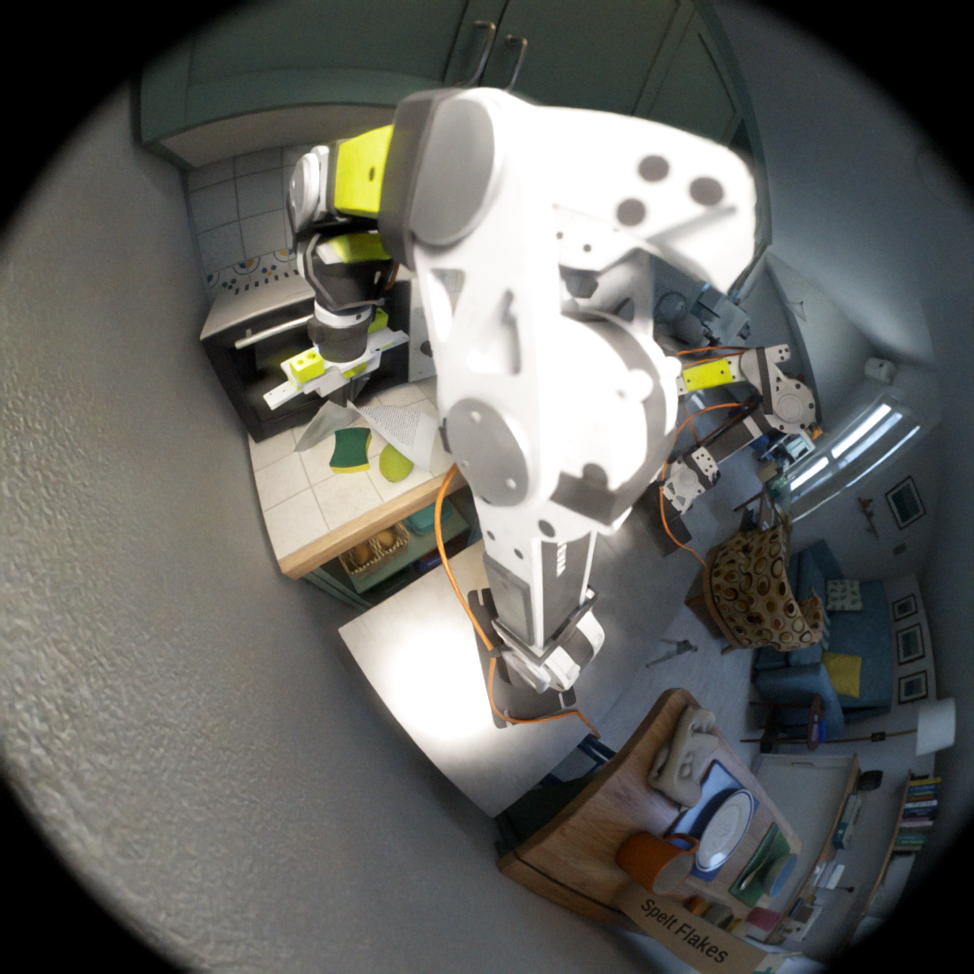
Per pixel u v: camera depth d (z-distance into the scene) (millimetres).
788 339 2756
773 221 954
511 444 72
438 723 289
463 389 79
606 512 71
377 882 56
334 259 130
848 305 1021
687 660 1262
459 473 478
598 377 58
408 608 363
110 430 60
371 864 70
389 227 52
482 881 115
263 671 159
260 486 371
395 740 318
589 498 73
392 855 93
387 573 742
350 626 328
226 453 294
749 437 316
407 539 707
